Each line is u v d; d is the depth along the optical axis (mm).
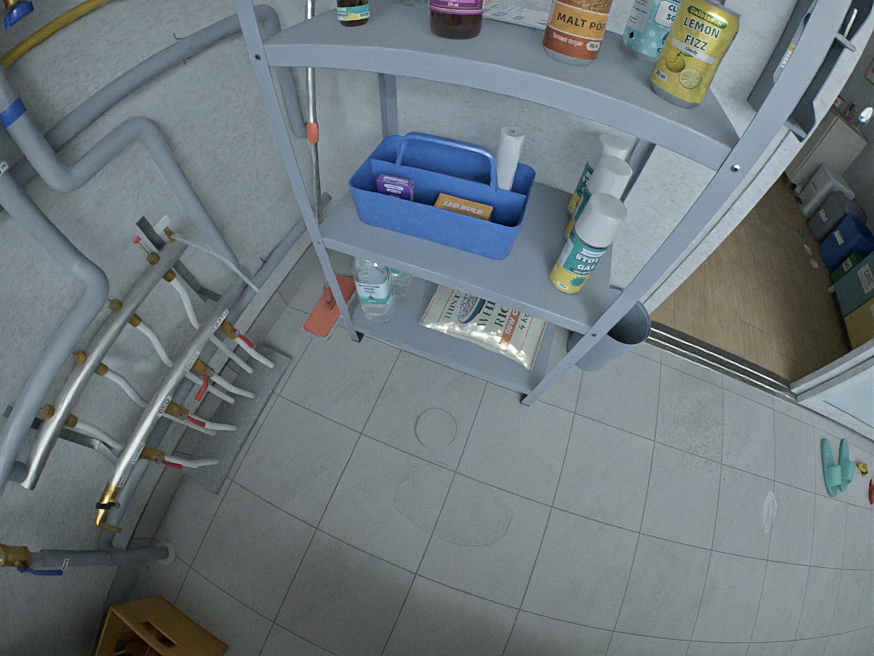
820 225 1520
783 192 1821
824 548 719
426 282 1082
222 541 787
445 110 714
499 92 308
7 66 162
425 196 687
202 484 840
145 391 673
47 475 426
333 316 1126
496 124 700
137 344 620
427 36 327
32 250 339
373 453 937
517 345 914
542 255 658
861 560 644
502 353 932
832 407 922
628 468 925
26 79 211
